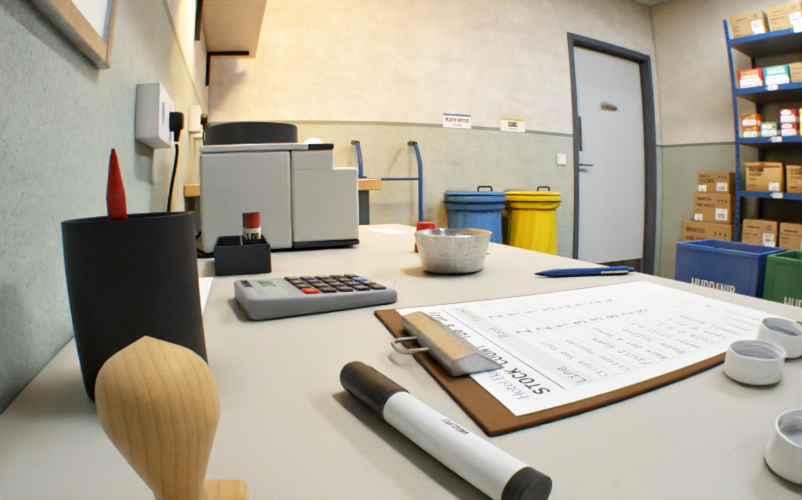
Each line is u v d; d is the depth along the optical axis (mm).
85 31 303
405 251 801
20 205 230
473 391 234
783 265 1162
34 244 252
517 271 592
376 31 2633
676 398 206
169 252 213
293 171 803
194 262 236
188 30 1194
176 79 1019
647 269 3703
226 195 766
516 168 3068
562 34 3111
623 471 152
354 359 293
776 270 1190
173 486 90
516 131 3039
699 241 1678
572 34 3133
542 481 134
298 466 169
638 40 3410
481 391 233
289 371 271
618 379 231
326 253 791
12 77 204
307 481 159
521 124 3048
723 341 267
